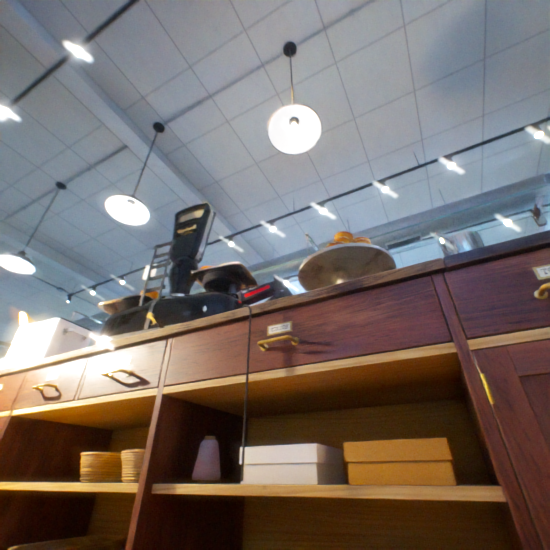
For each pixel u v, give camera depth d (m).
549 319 0.561
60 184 4.060
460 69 2.949
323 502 0.983
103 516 1.332
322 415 1.118
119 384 1.007
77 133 3.489
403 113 3.300
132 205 2.755
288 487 0.648
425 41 2.762
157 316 1.142
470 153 3.702
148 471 0.800
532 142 3.584
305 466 0.699
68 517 1.287
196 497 0.913
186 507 0.873
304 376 0.748
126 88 3.089
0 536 1.093
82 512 1.337
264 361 0.795
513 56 2.860
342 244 0.928
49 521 1.227
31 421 1.262
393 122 3.382
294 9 2.574
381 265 0.994
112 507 1.334
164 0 2.525
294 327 0.804
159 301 1.194
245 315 0.886
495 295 0.622
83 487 0.900
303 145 2.223
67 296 6.018
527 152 3.692
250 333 0.861
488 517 0.799
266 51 2.824
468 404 0.773
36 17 2.617
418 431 0.961
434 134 3.500
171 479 0.854
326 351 0.730
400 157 3.747
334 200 4.319
